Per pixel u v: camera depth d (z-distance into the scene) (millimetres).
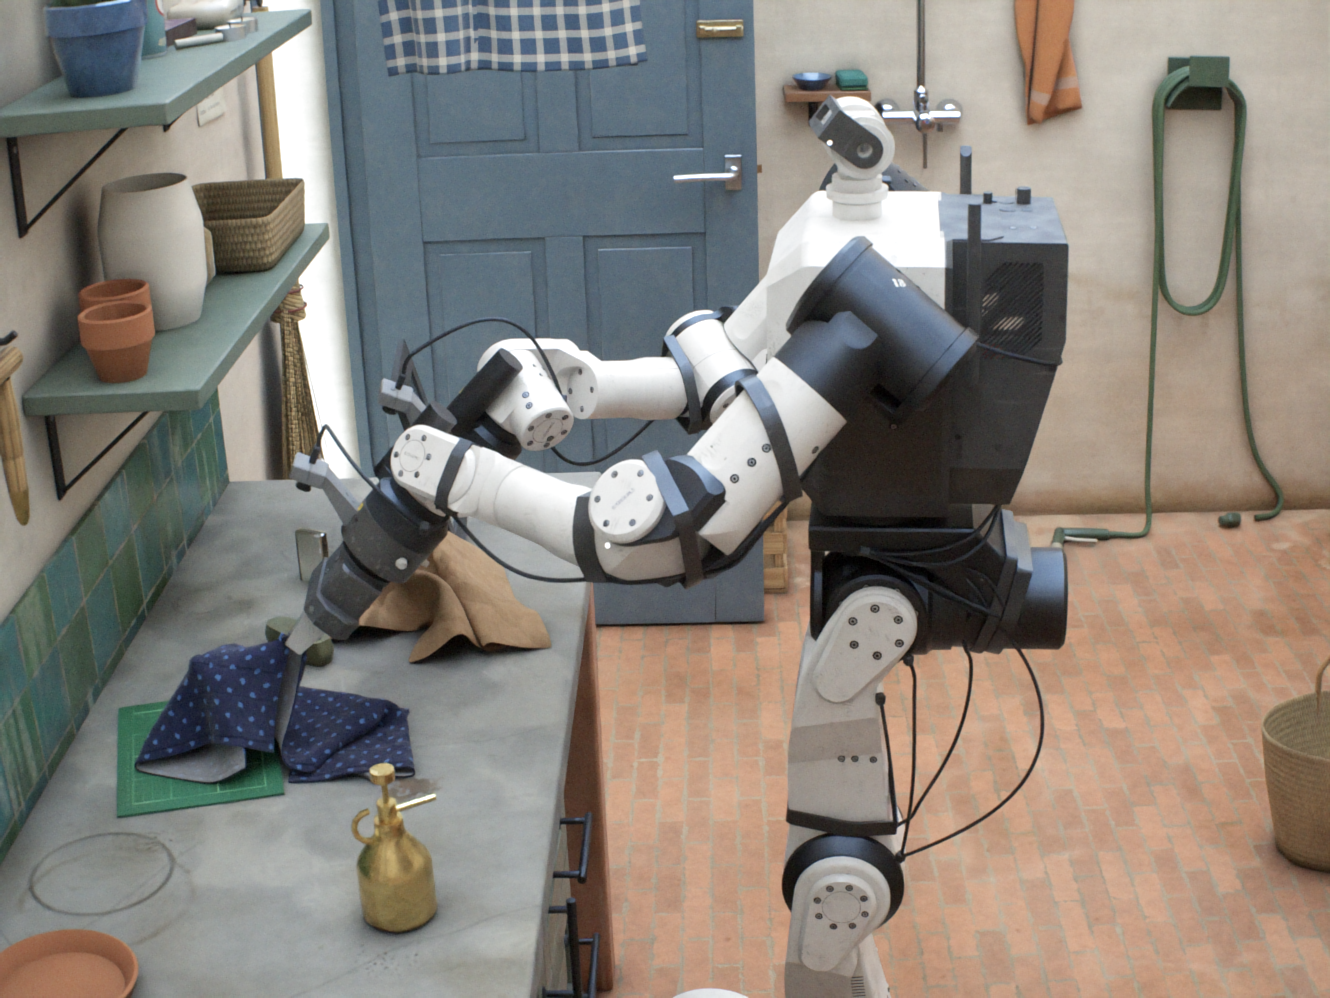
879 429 1814
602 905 2856
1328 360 4470
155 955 1593
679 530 1616
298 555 2315
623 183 3742
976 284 1719
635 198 3755
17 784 1784
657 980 2950
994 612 1925
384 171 3739
